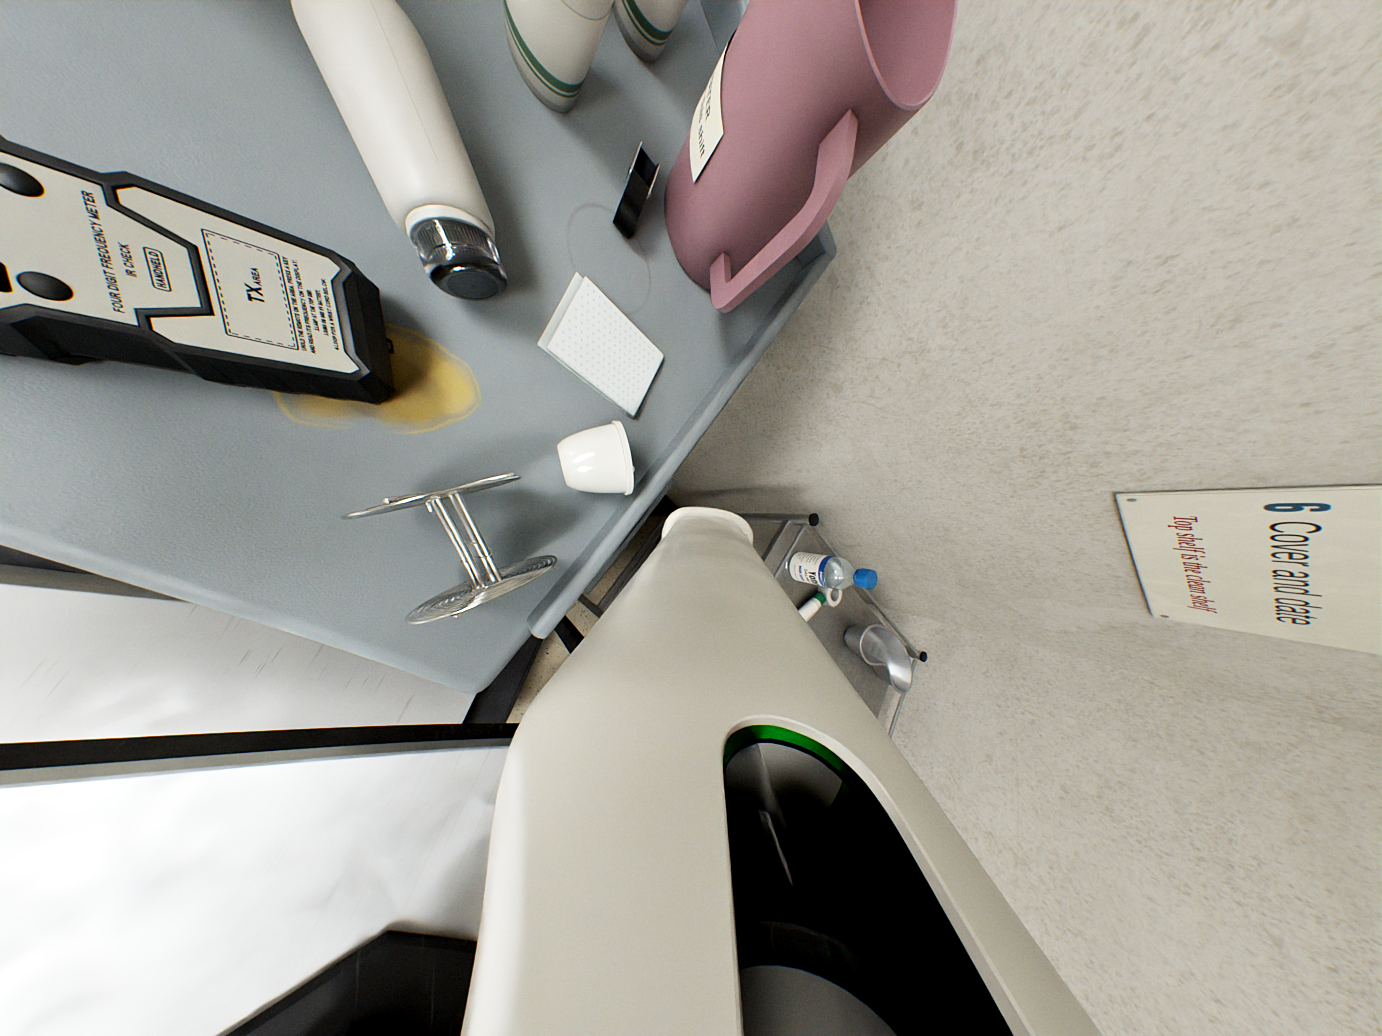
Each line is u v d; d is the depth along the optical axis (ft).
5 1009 0.807
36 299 0.519
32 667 2.050
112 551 0.614
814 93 0.697
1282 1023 1.807
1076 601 2.254
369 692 2.620
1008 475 1.797
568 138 0.916
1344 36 0.851
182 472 0.637
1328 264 1.033
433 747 1.087
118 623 2.141
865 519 2.632
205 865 0.895
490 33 0.835
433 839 1.097
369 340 0.657
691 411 1.143
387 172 0.642
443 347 0.789
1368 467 1.282
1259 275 1.080
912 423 1.816
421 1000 1.097
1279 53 0.883
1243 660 2.046
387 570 0.757
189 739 0.951
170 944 0.887
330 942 1.010
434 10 0.788
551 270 0.898
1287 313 1.109
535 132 0.878
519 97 0.862
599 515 0.986
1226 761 2.186
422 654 0.796
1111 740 2.407
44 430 0.587
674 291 1.087
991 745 2.658
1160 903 2.060
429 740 1.120
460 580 0.820
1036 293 1.266
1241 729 2.221
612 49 0.967
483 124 0.827
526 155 0.869
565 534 0.938
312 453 0.699
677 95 1.066
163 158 0.630
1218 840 2.074
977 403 1.600
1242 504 1.469
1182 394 1.311
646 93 1.017
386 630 0.763
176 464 0.634
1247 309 1.128
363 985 1.029
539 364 0.887
